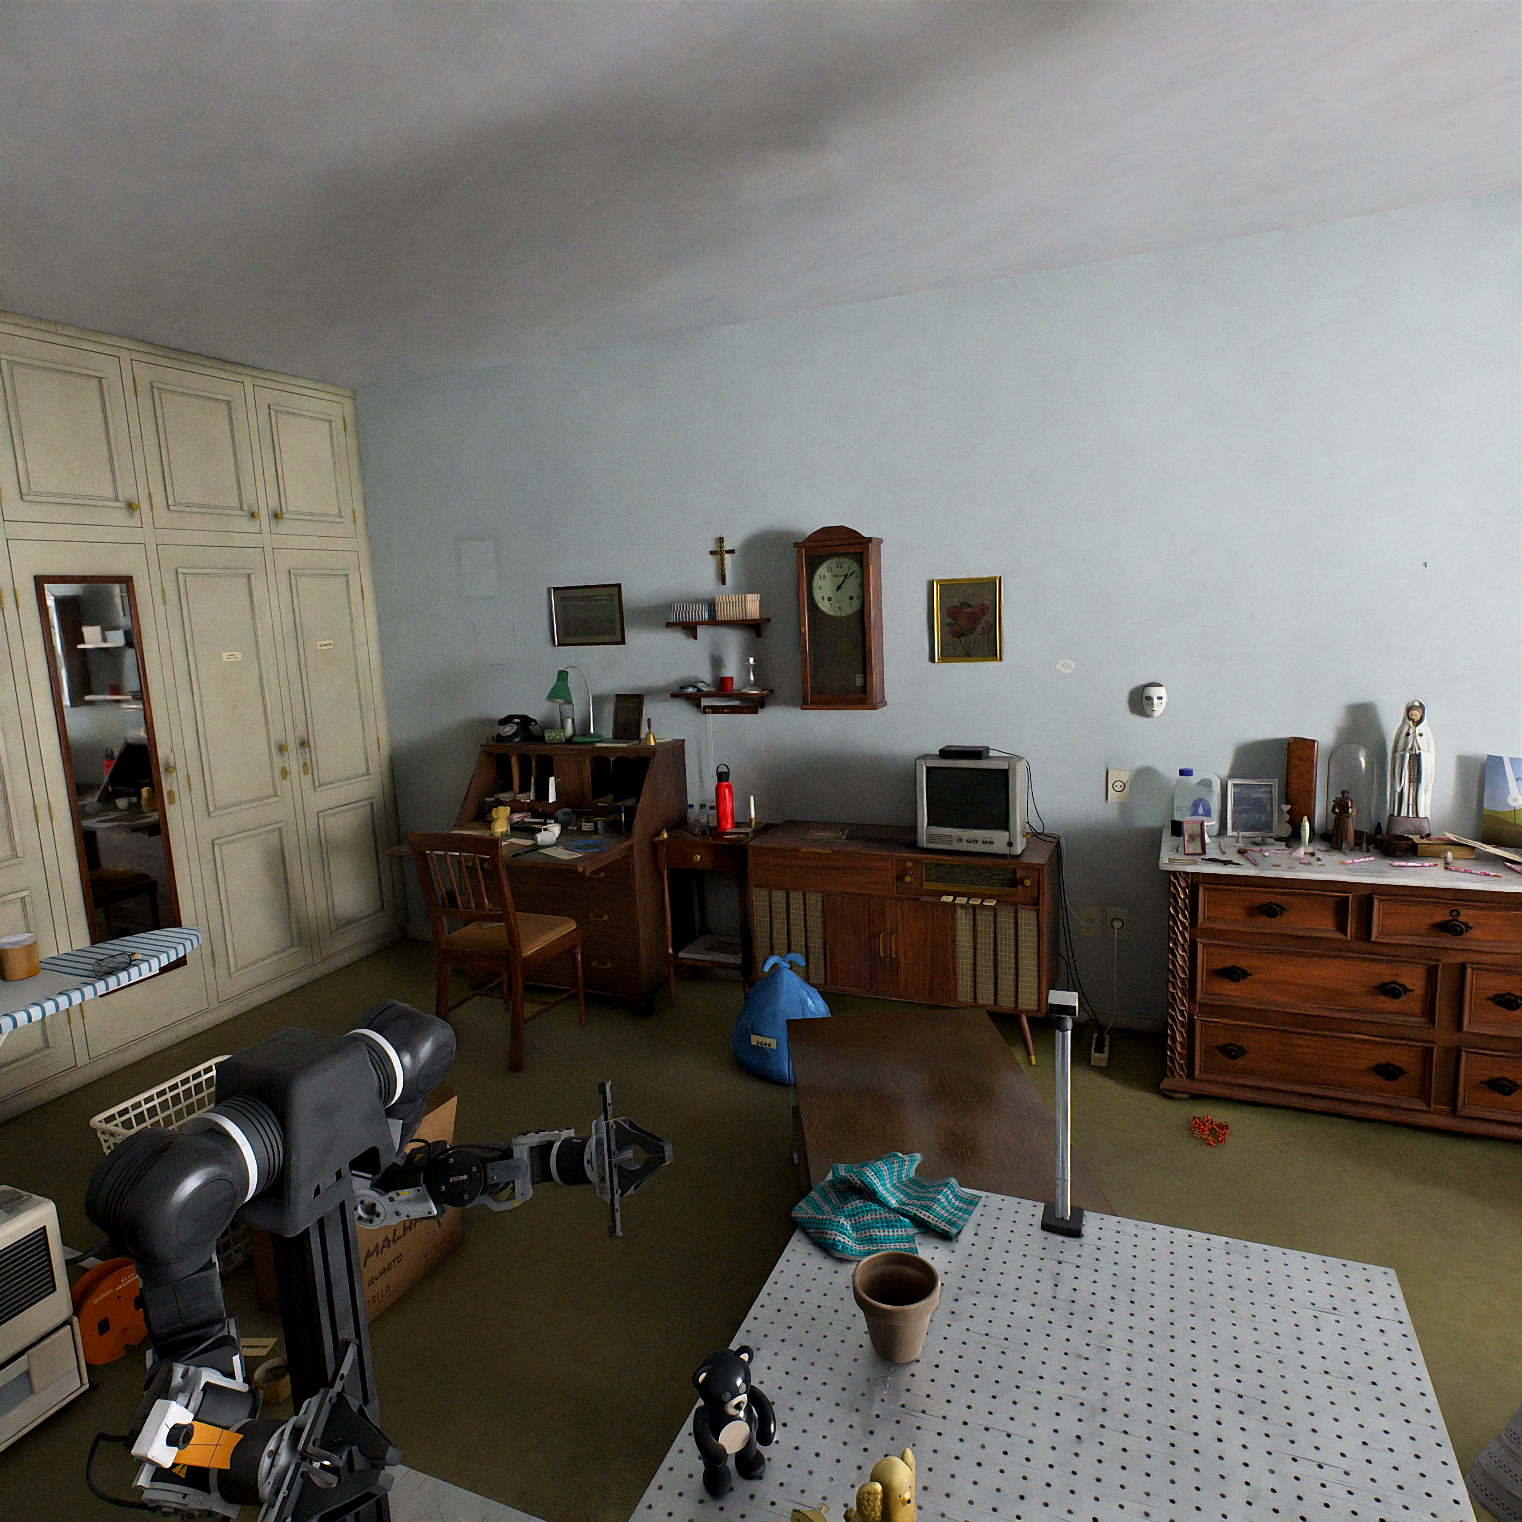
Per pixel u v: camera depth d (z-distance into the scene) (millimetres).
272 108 2126
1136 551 3484
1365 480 3177
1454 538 3107
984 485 3658
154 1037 3944
